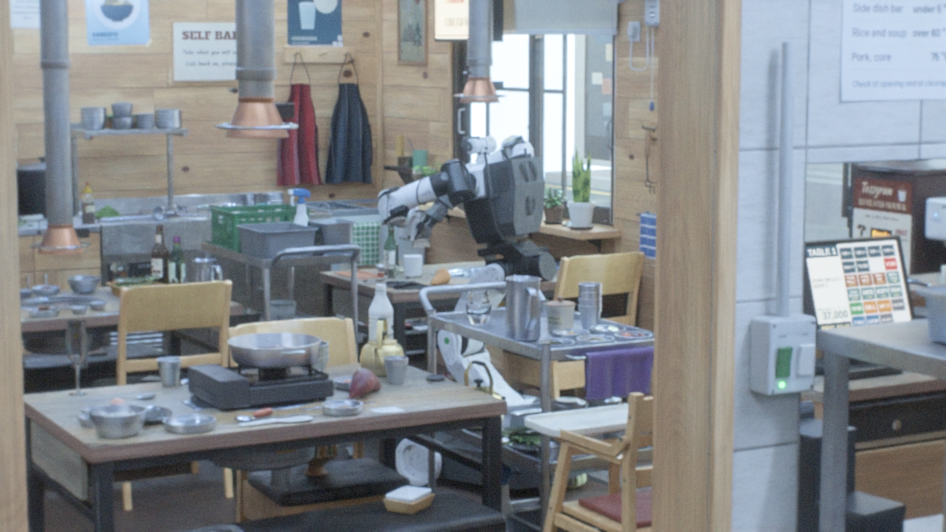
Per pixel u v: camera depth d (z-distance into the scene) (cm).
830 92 233.1
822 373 451.6
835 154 234.7
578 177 777.8
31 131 895.6
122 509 652.3
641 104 760.3
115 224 850.5
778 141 229.8
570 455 447.5
